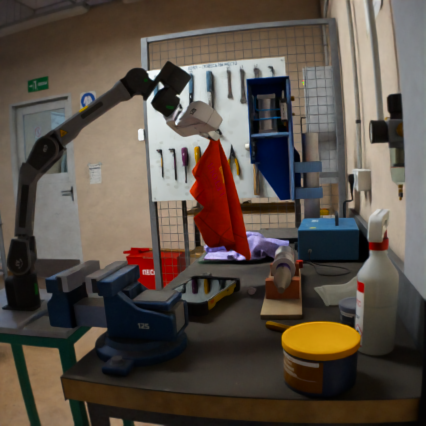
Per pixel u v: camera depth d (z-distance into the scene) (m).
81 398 0.626
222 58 3.760
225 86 2.236
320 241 1.312
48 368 2.381
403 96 0.272
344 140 2.251
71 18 4.032
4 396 2.009
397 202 0.933
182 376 0.632
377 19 0.977
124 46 3.950
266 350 0.711
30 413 1.186
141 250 3.930
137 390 0.598
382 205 1.139
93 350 0.736
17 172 4.496
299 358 0.548
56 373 2.318
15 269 0.927
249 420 0.565
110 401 0.614
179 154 2.350
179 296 0.743
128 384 0.608
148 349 0.688
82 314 0.746
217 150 1.068
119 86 0.942
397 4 0.252
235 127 2.258
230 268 1.317
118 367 0.638
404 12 0.238
